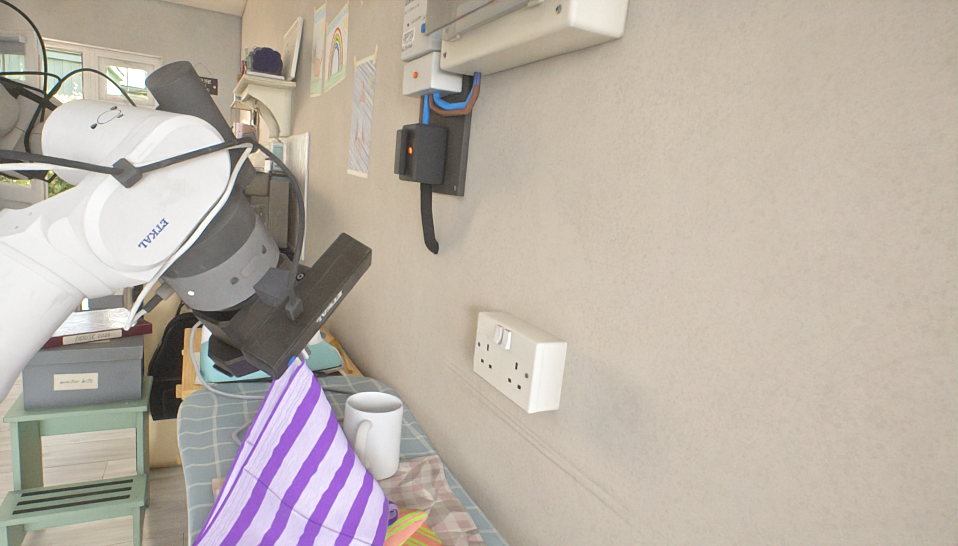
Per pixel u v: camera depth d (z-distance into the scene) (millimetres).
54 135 370
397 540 593
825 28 378
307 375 564
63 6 4501
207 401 926
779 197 407
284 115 2460
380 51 1282
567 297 636
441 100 871
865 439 354
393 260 1190
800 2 393
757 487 421
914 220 330
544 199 679
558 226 653
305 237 2127
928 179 324
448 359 932
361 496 583
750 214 428
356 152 1464
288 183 2253
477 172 840
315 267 430
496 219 787
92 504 1591
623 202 554
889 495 342
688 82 482
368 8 1372
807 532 387
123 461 2261
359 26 1446
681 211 488
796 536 394
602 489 580
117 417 1909
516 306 737
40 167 287
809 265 387
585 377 607
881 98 347
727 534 445
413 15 883
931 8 323
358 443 680
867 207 354
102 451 2320
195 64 4980
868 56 354
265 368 397
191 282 414
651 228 520
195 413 879
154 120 337
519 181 732
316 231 1938
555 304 657
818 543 380
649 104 523
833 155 373
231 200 412
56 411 1629
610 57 573
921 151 327
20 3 4383
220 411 894
